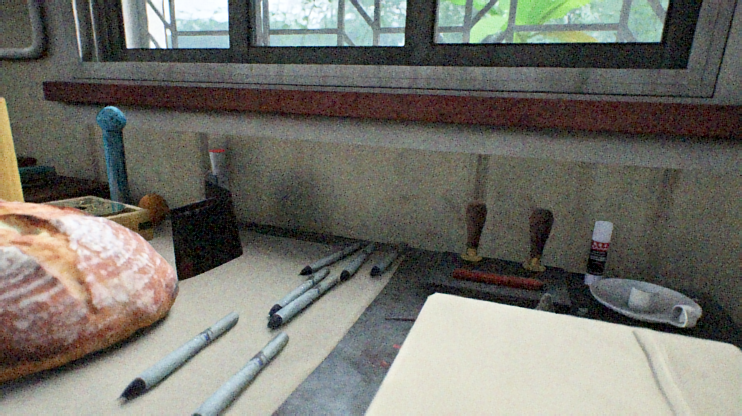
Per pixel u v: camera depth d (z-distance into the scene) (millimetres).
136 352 395
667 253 577
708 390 264
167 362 362
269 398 342
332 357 400
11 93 946
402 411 237
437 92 625
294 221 772
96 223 428
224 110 731
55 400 331
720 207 543
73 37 839
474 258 585
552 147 591
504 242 650
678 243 569
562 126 554
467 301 369
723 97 512
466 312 349
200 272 567
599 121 538
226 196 603
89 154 909
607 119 535
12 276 345
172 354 371
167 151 833
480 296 494
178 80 778
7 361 337
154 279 426
